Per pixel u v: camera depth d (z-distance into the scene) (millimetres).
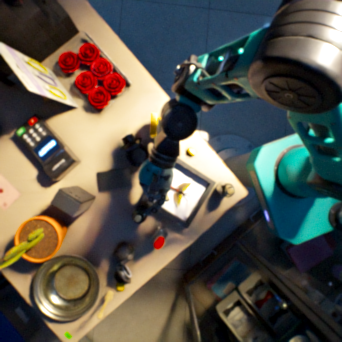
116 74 649
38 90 504
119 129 677
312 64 195
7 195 656
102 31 680
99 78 646
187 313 1569
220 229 1592
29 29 554
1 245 654
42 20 558
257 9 1636
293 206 694
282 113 1630
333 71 195
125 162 676
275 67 215
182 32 1605
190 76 398
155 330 1556
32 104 666
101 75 641
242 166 1027
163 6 1602
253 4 1635
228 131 1608
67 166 618
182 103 439
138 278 672
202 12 1615
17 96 664
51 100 669
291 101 252
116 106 678
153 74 1589
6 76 620
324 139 337
